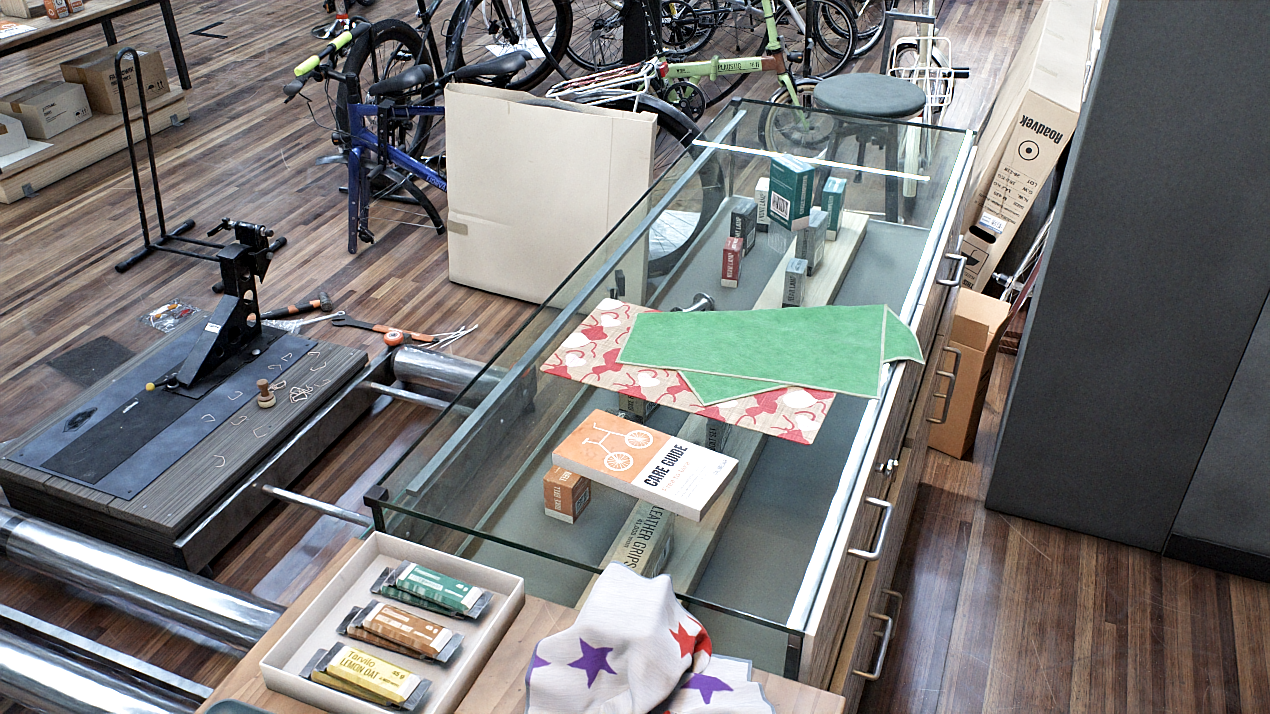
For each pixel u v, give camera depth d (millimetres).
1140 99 1996
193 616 2168
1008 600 2403
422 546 1182
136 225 3997
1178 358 2245
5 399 3058
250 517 2561
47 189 4269
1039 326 2331
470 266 3549
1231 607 2385
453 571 1183
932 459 2826
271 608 2153
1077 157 2102
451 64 4481
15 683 2017
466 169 3391
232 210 4105
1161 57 1943
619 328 1544
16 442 2615
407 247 3846
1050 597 2411
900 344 1506
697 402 1391
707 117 4932
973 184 3367
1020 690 2194
